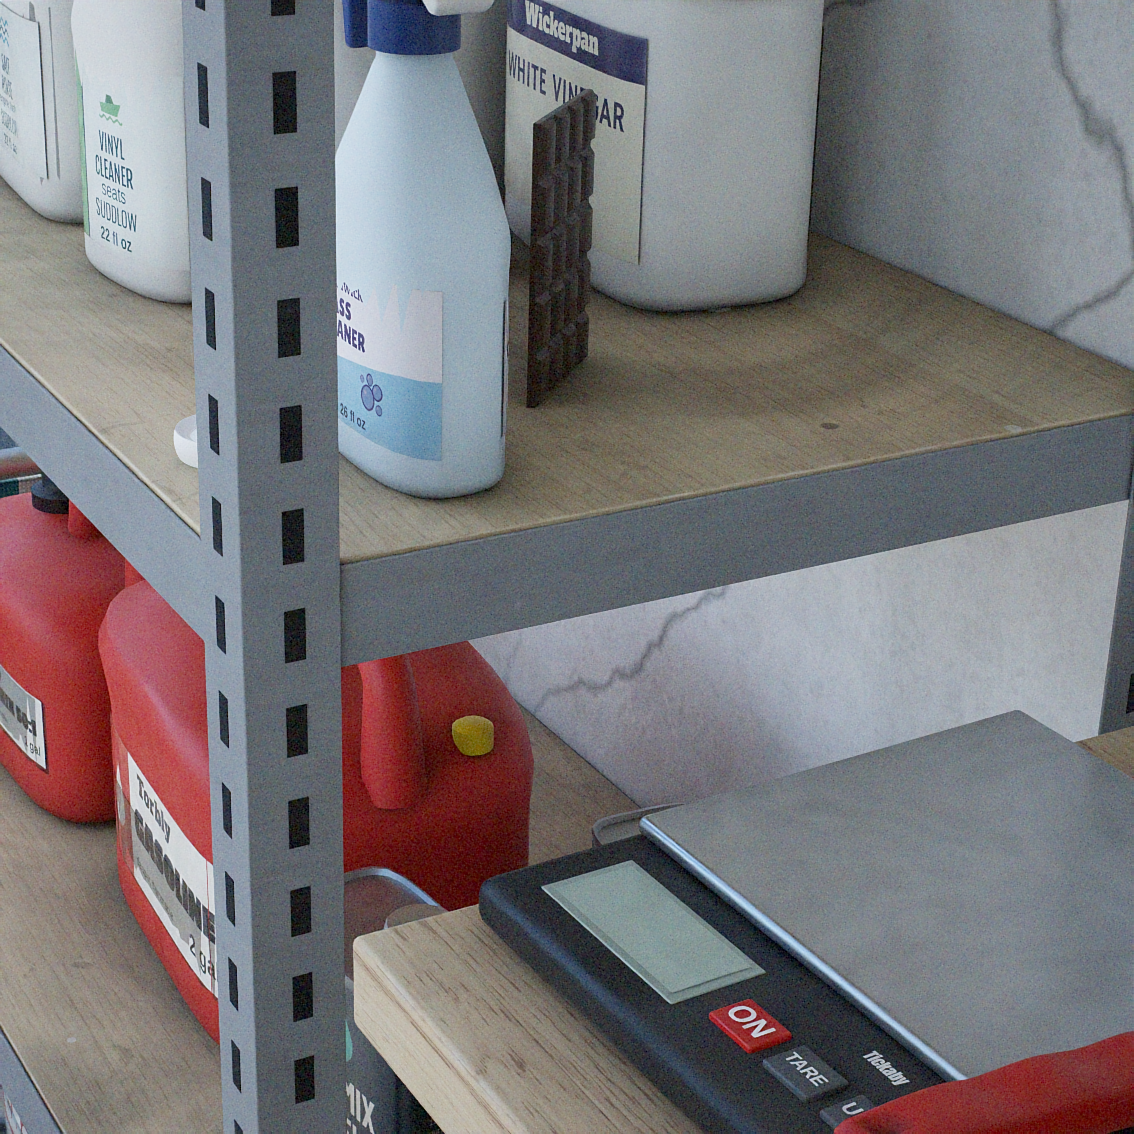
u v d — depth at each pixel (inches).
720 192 42.99
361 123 34.13
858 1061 27.66
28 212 49.07
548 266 38.35
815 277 46.36
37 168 48.07
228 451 31.78
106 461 36.99
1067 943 29.53
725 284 43.77
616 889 30.94
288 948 34.97
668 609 58.23
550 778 62.01
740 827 31.96
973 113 44.73
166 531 35.00
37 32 46.74
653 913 30.43
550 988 30.40
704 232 43.17
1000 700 47.19
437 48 33.56
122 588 58.43
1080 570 44.35
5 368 41.21
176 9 41.54
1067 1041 27.60
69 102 47.14
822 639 52.45
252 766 33.48
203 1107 48.74
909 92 46.31
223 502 32.31
